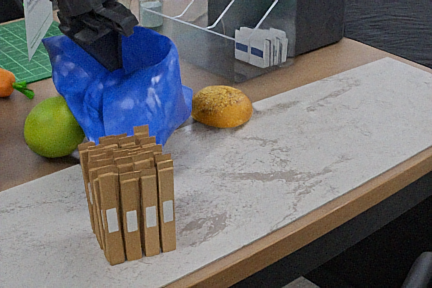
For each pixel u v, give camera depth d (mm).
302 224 590
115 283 509
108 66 695
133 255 533
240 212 604
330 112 801
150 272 523
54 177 655
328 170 674
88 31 651
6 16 1223
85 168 537
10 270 517
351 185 647
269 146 720
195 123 770
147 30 707
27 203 610
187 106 722
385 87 877
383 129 761
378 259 987
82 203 613
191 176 661
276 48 924
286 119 782
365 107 816
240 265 545
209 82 888
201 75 910
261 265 566
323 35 1007
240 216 598
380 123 775
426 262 447
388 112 804
